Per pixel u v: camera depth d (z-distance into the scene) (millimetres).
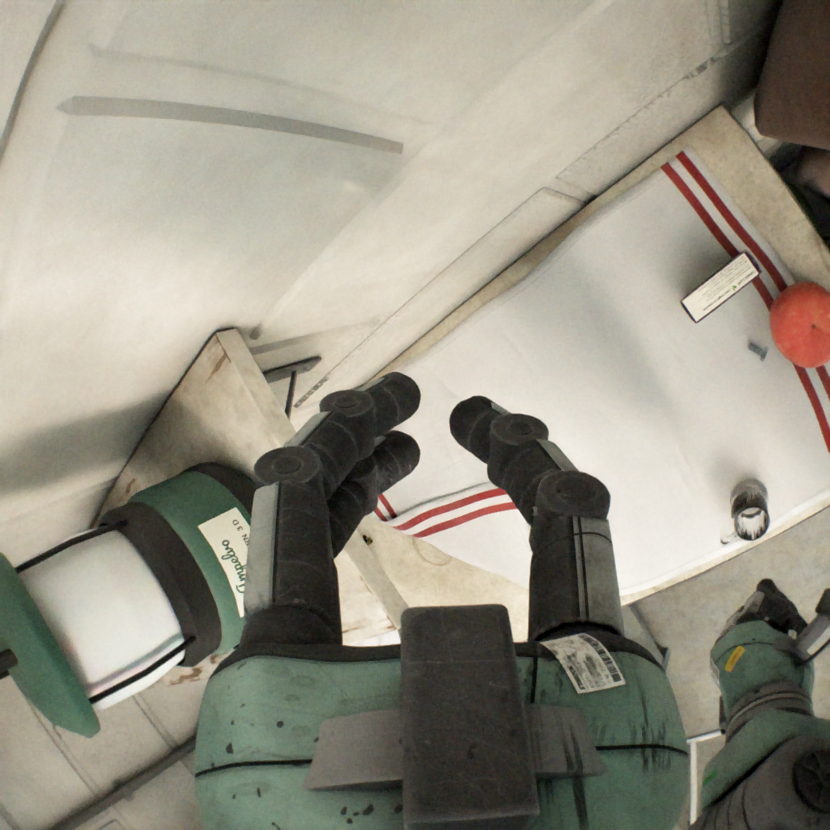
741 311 498
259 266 286
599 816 57
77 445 331
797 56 217
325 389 663
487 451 175
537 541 147
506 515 705
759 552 1314
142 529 266
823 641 1223
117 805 623
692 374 543
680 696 1532
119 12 95
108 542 255
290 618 95
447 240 428
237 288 293
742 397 517
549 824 54
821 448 475
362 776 59
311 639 93
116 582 237
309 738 68
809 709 206
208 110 159
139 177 163
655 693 80
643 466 596
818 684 1241
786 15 207
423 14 165
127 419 355
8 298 164
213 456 352
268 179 217
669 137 479
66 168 133
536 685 76
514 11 186
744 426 522
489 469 176
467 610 68
